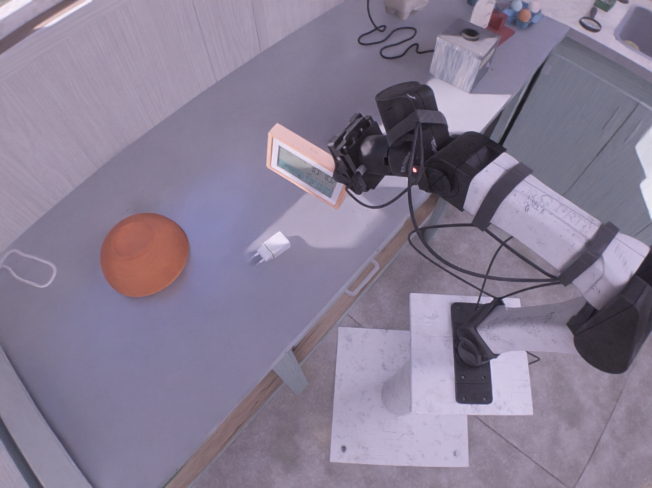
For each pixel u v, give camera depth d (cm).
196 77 95.5
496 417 142.5
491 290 167.3
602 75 121.6
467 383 67.8
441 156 40.6
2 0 130.7
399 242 147.3
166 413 62.2
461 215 185.5
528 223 36.7
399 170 48.8
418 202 82.6
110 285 71.3
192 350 67.4
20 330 68.5
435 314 75.0
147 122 92.0
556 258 36.2
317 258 75.8
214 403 63.1
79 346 67.4
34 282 73.4
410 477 133.2
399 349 154.4
